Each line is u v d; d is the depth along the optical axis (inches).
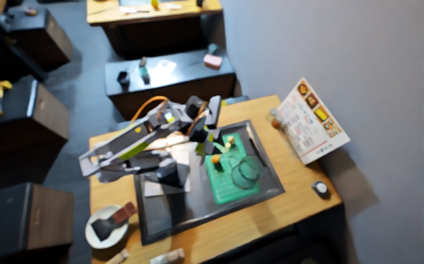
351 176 31.75
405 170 23.63
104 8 58.32
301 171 36.62
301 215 32.55
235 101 57.73
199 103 20.75
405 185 24.08
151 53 89.65
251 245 53.36
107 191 31.95
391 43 21.59
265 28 44.28
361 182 30.18
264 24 44.25
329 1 27.42
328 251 39.56
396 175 24.81
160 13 59.42
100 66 82.83
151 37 85.47
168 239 29.19
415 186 23.03
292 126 38.11
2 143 55.45
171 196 32.90
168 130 19.10
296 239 48.60
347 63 27.25
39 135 57.66
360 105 27.02
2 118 48.65
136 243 28.60
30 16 70.01
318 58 31.93
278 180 35.22
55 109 61.89
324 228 42.56
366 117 26.64
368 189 29.31
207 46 95.60
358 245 34.23
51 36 71.78
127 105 61.86
